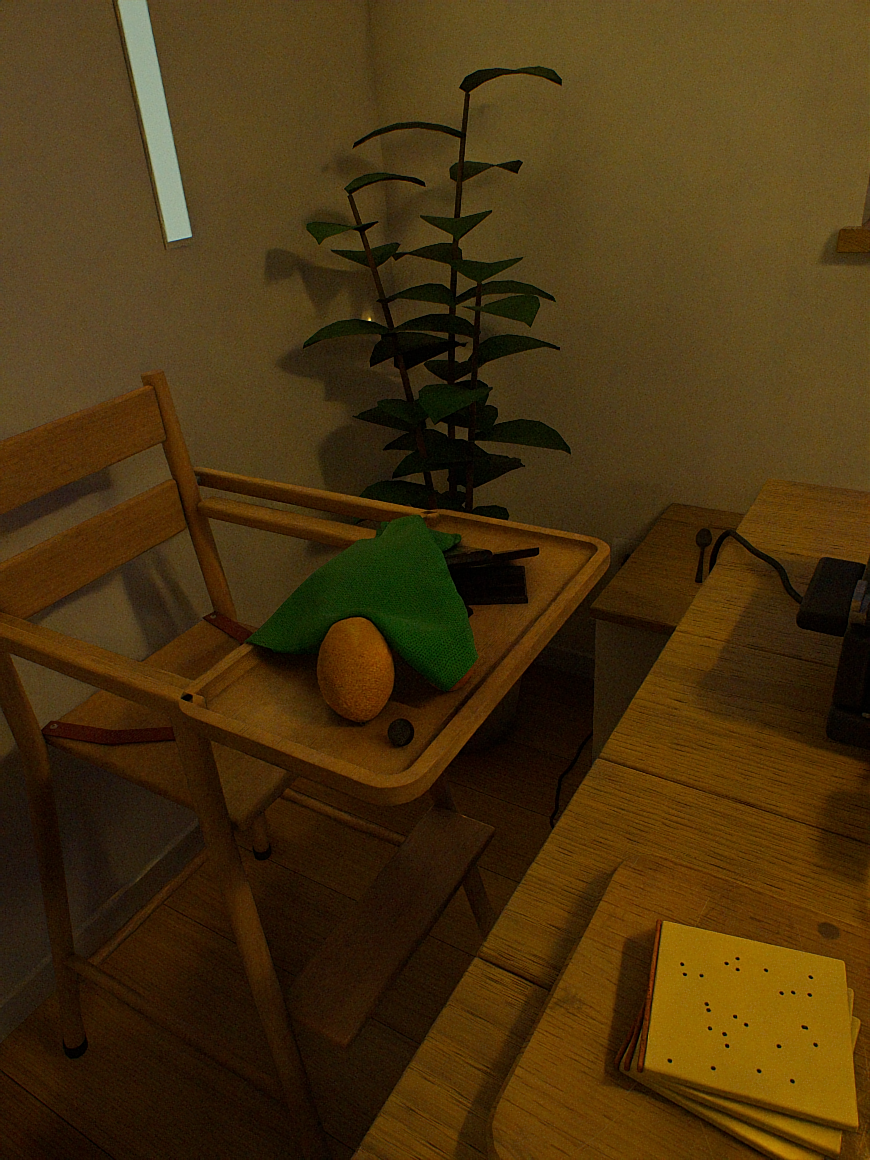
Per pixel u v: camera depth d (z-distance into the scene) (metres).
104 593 1.259
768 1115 0.356
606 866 0.513
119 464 1.235
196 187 1.254
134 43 1.116
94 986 1.318
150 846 1.449
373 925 0.973
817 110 1.229
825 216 1.284
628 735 0.615
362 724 0.640
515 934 0.476
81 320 1.135
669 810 0.549
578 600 0.776
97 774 1.317
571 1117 0.372
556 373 1.630
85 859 1.330
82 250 1.116
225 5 1.234
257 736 0.620
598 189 1.437
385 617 0.643
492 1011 0.437
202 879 1.489
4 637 0.772
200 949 1.364
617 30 1.315
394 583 0.697
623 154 1.391
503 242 1.566
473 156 1.522
